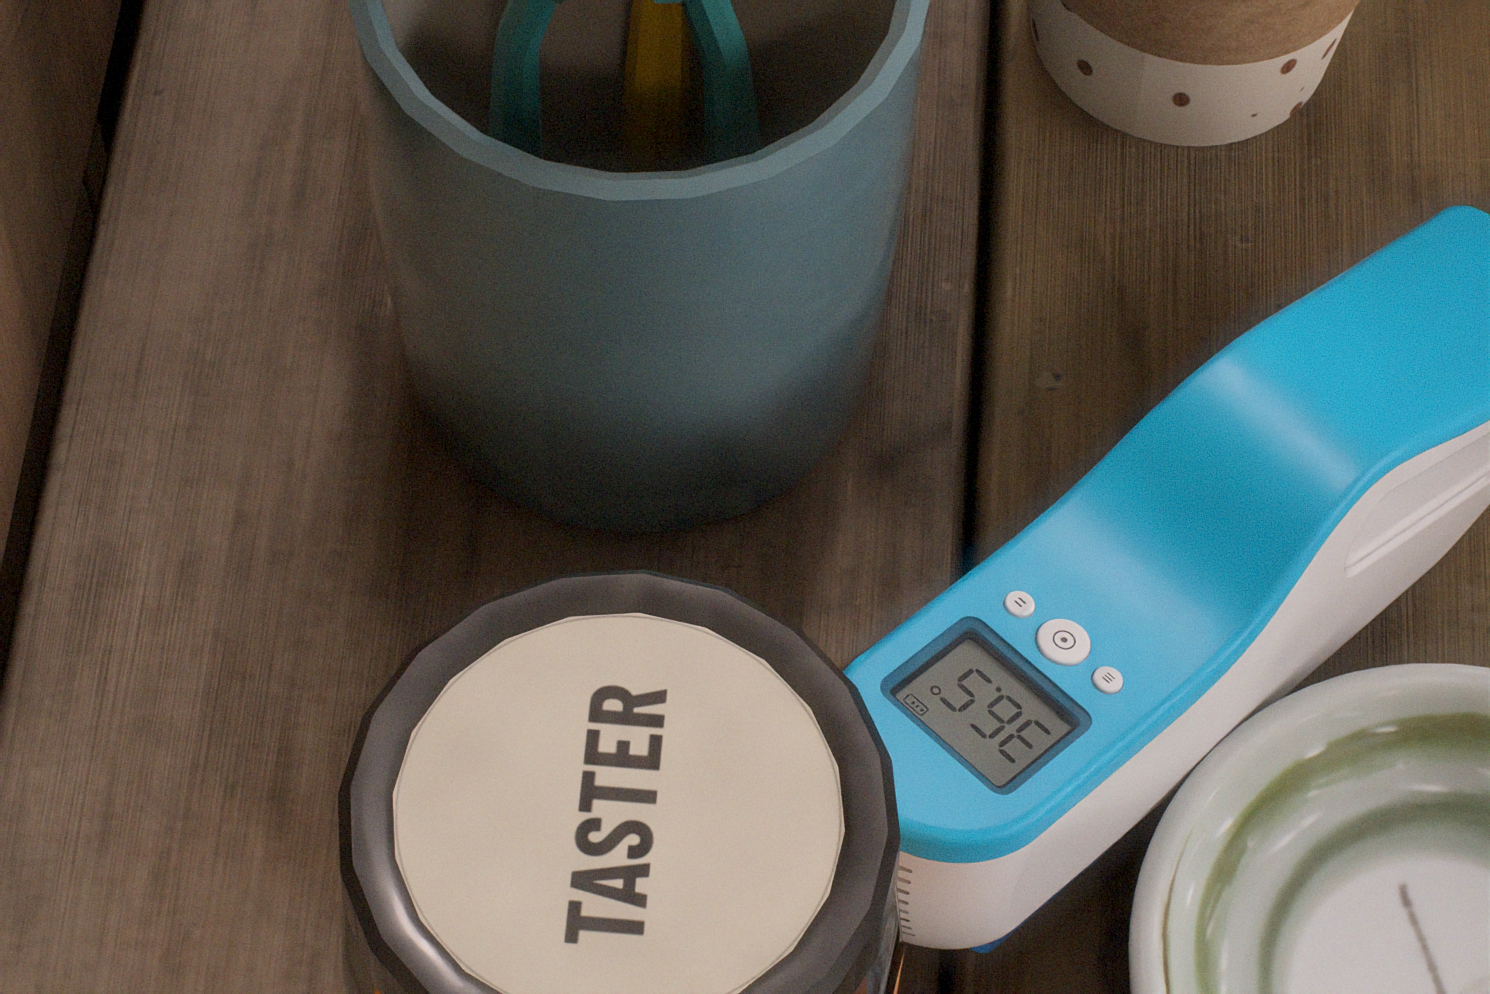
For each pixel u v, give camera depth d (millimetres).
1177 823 507
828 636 548
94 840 528
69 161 571
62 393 569
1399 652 549
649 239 480
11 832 528
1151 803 508
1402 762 525
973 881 472
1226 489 497
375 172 512
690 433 525
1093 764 475
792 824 414
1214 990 507
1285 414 500
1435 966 513
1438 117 601
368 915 406
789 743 419
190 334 573
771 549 556
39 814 529
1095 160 595
